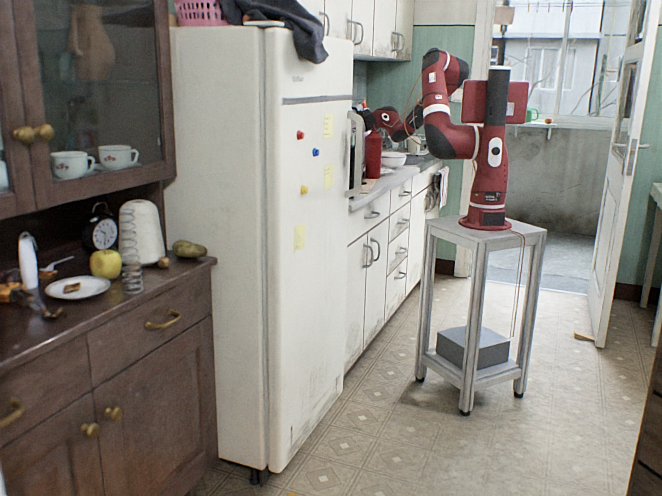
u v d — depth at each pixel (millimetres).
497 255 4478
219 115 1565
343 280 2138
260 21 1455
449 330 2523
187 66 1564
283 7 1643
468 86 2192
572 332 3134
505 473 1997
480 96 2203
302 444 2131
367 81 3869
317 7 2308
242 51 1492
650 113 3299
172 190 1688
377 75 3834
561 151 5055
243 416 1809
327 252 1950
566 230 5208
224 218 1645
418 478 1963
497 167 2218
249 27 1471
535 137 5105
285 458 1836
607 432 2241
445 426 2261
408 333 3080
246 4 1570
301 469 1995
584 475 1992
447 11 3568
